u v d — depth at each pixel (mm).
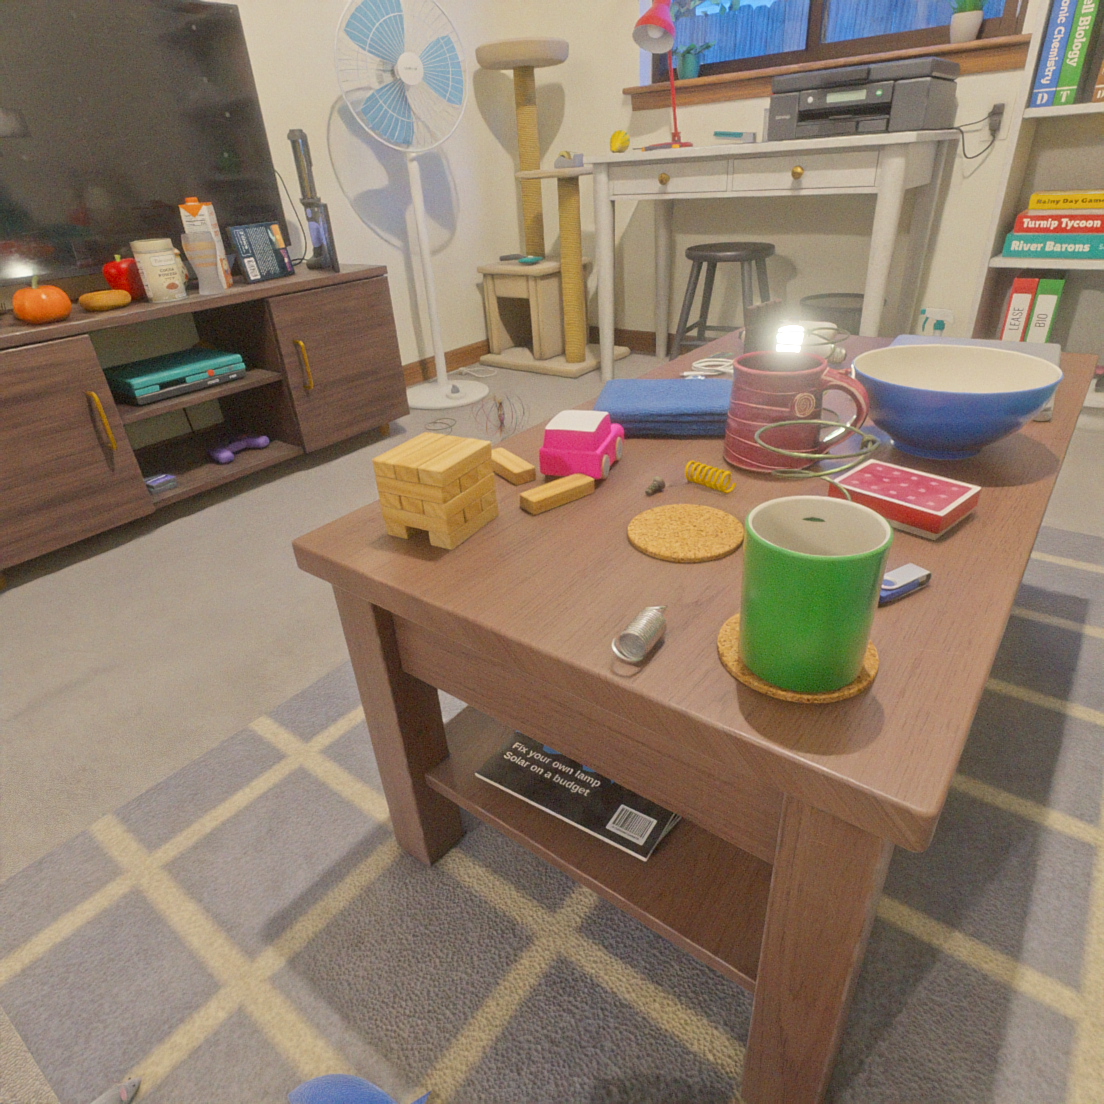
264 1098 629
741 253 2187
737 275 2610
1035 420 798
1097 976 676
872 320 1948
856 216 2290
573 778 732
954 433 667
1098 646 1105
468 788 748
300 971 727
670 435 827
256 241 1809
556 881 801
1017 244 1833
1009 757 920
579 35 2594
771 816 465
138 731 1074
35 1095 647
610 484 713
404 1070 641
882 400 689
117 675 1202
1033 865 782
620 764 543
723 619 496
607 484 713
